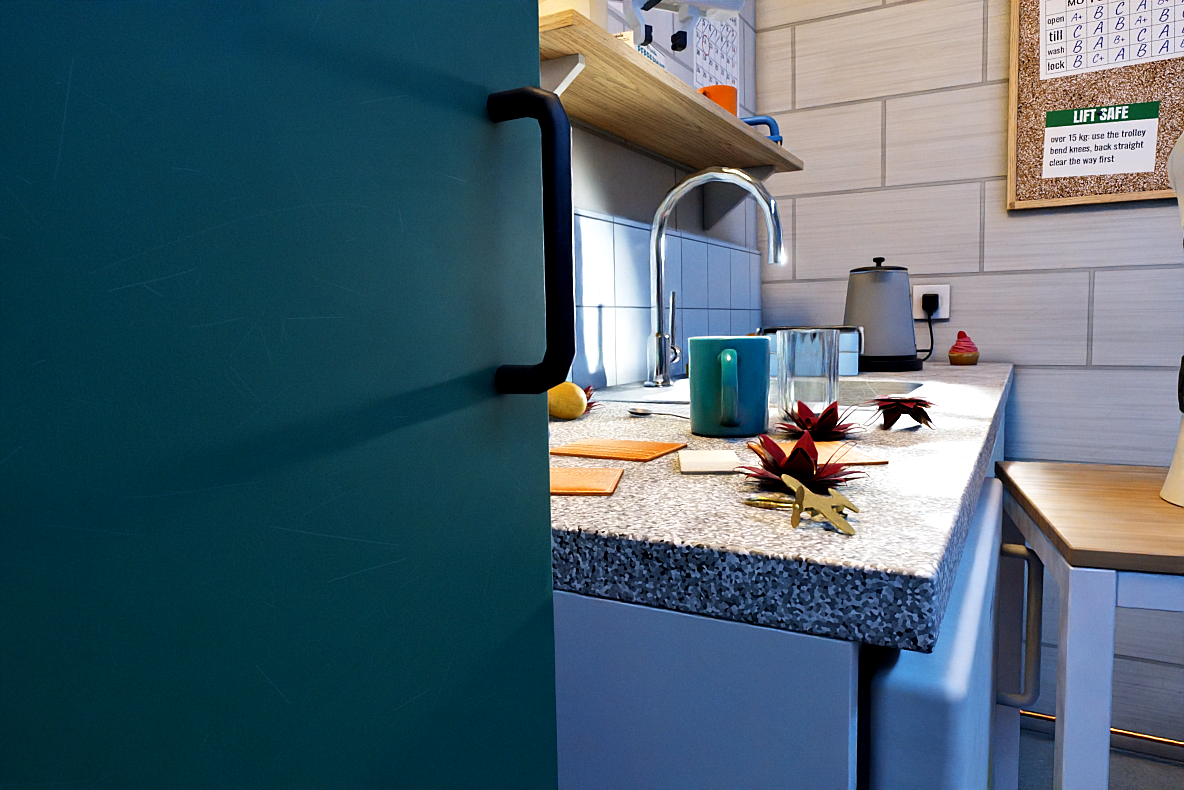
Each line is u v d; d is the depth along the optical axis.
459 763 0.297
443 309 0.283
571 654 0.431
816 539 0.391
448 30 0.281
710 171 1.224
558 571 0.430
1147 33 1.636
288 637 0.227
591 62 0.987
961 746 0.361
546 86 0.977
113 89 0.179
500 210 0.312
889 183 1.925
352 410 0.246
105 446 0.180
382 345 0.257
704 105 1.207
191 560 0.199
